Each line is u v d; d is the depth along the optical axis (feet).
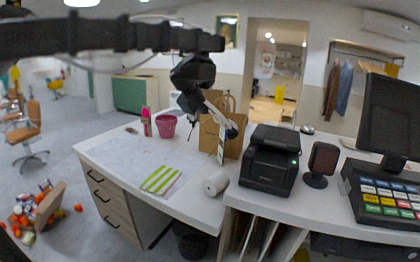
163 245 3.479
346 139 2.561
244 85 9.734
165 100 11.845
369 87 1.261
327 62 6.995
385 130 1.200
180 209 1.796
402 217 0.856
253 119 12.858
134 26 0.697
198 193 2.068
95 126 9.696
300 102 8.168
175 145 3.219
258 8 7.599
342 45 6.338
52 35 0.465
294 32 12.520
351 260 1.828
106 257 2.888
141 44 0.736
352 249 1.061
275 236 2.382
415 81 5.104
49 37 0.460
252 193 1.415
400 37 4.728
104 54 0.631
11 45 0.364
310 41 7.081
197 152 3.033
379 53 5.542
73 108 13.012
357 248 0.995
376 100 1.233
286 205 1.273
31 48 0.423
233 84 9.445
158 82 11.582
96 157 2.555
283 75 21.138
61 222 3.373
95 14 9.415
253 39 9.803
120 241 3.366
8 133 4.553
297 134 1.607
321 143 1.429
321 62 7.154
